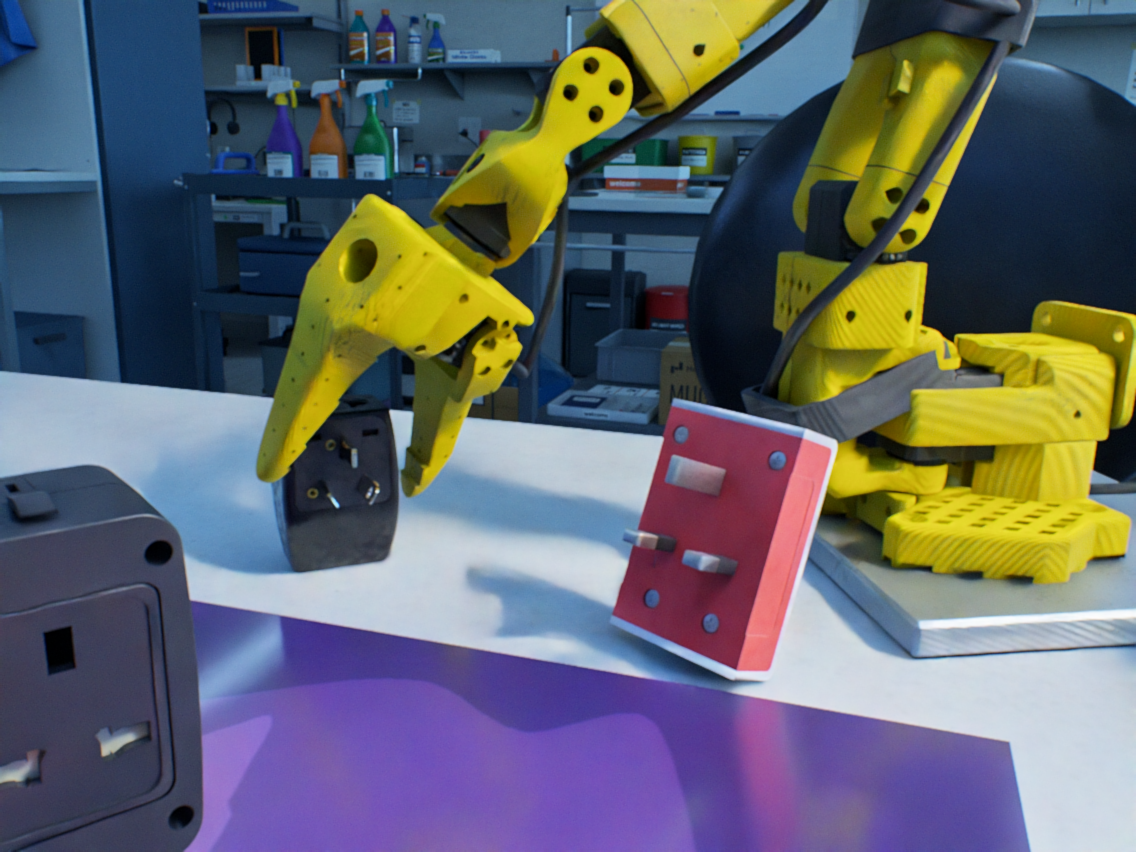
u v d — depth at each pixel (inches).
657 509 12.12
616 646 12.38
